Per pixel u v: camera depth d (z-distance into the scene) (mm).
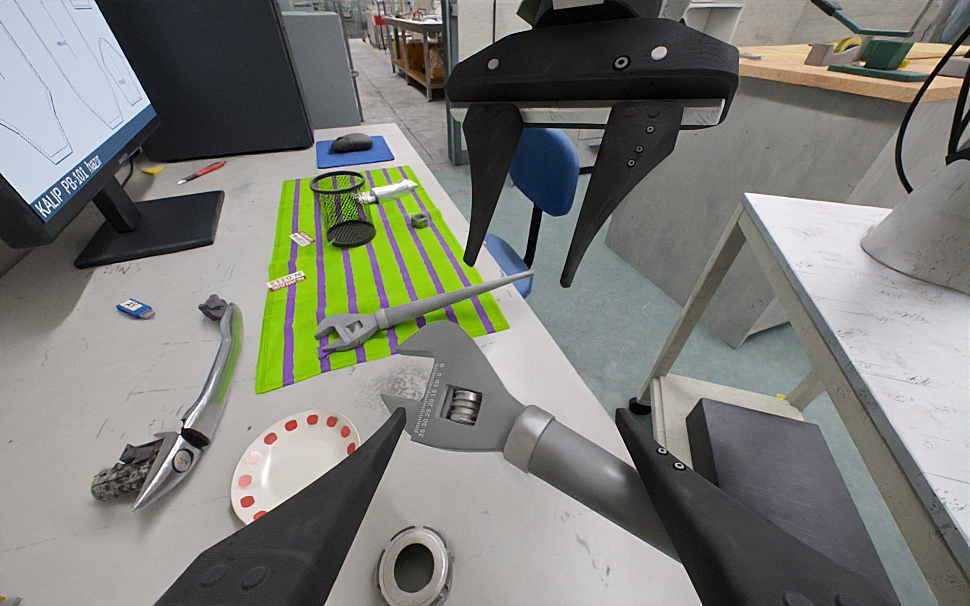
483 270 523
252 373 376
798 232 568
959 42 435
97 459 305
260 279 504
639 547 257
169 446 278
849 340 385
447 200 708
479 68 179
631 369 1310
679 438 870
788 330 1468
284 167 848
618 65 148
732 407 823
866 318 412
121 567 247
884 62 896
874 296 444
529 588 238
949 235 444
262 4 752
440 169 2884
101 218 645
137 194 727
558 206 821
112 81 580
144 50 733
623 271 1790
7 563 248
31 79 401
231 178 794
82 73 503
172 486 271
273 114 877
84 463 302
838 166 967
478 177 175
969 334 393
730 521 83
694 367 1318
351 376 374
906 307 428
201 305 424
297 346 405
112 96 566
